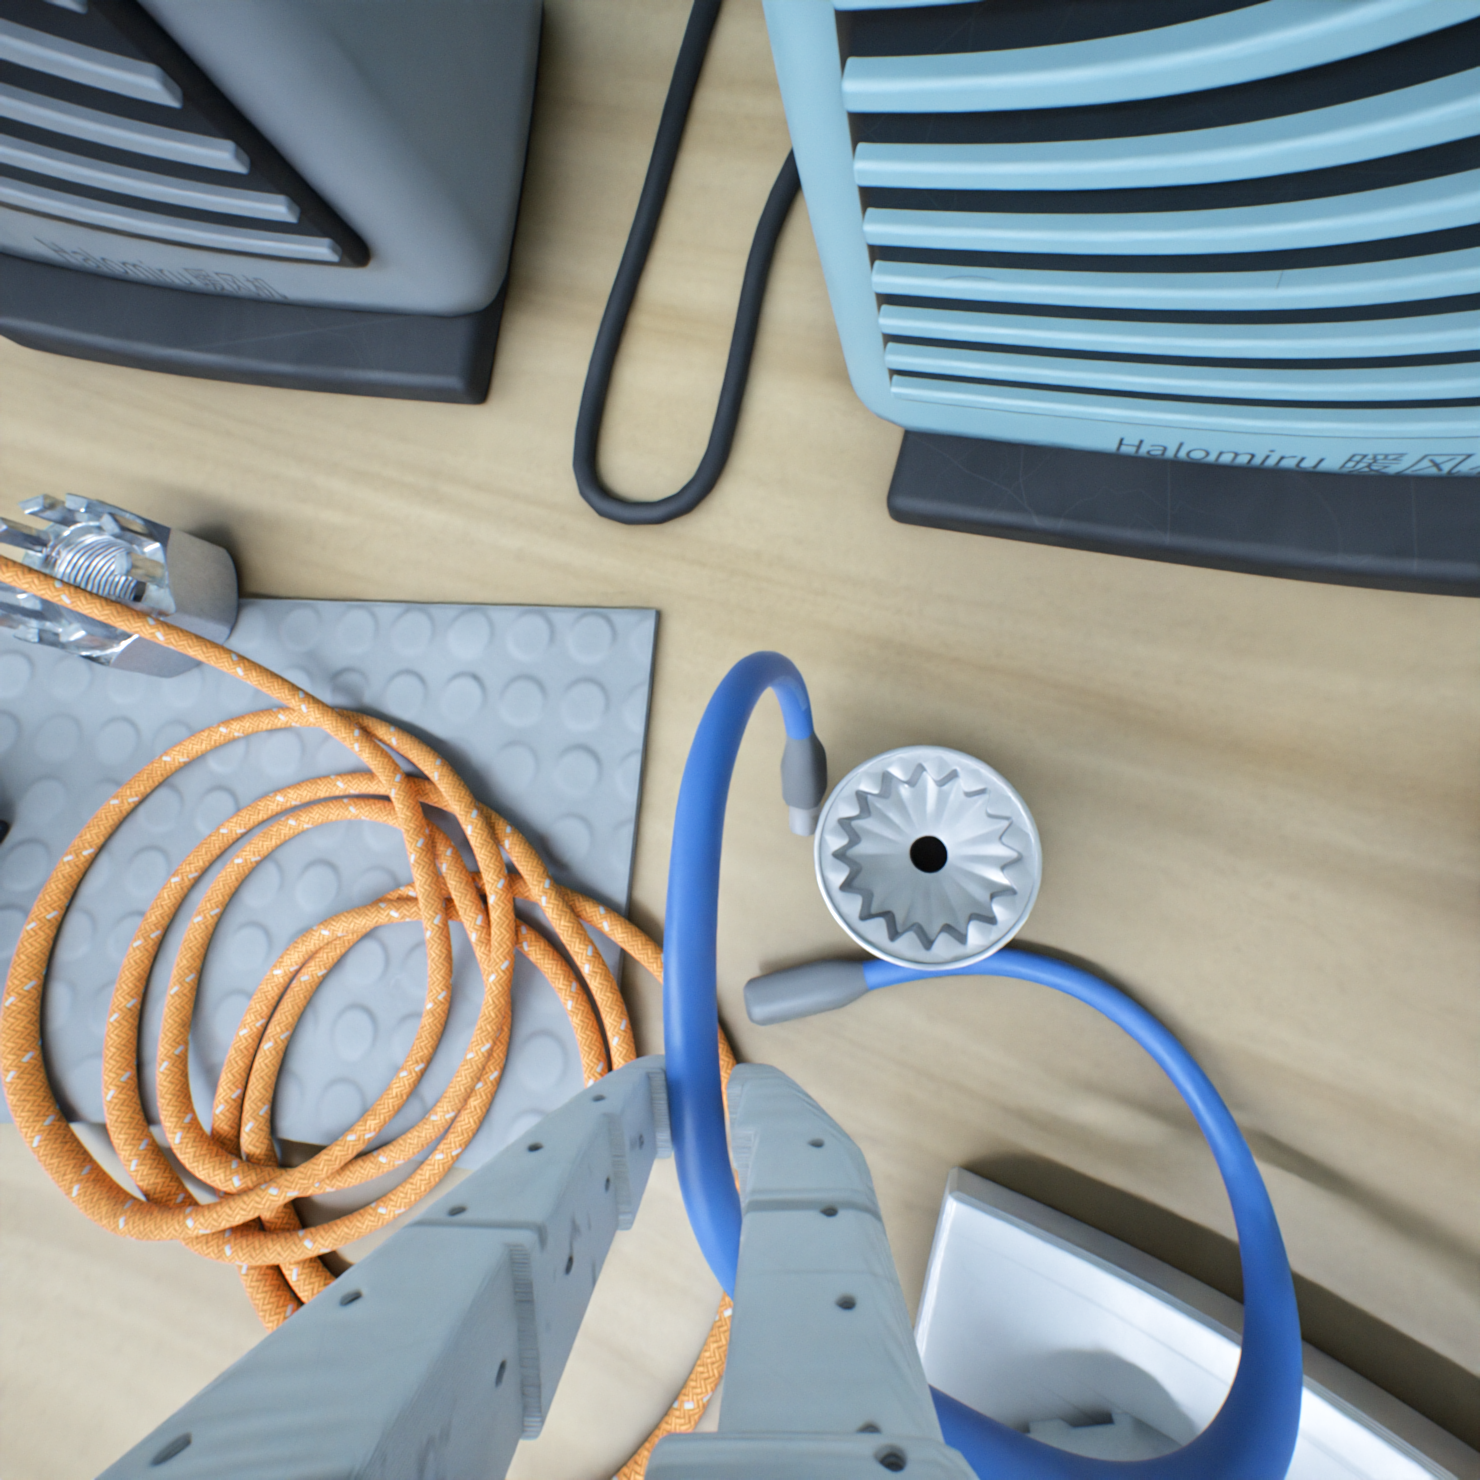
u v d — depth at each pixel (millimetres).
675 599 251
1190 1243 198
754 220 260
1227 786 207
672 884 108
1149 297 132
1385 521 194
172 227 230
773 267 256
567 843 246
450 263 237
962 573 230
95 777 291
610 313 261
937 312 152
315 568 285
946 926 186
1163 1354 181
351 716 263
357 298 255
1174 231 121
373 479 284
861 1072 220
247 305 287
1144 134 111
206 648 254
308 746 273
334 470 289
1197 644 213
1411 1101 192
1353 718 203
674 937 105
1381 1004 195
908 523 231
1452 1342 189
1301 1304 193
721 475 252
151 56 185
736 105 266
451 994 249
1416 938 195
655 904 240
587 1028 230
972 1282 190
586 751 248
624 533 258
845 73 111
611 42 280
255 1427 66
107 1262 267
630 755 244
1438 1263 189
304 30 191
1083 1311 184
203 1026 268
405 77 212
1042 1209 200
